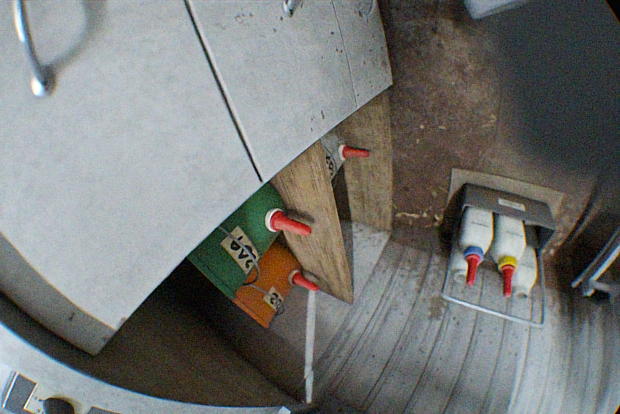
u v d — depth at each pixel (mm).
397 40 437
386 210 800
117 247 114
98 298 103
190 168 149
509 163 441
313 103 245
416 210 826
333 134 657
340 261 503
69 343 80
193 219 161
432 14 320
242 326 719
